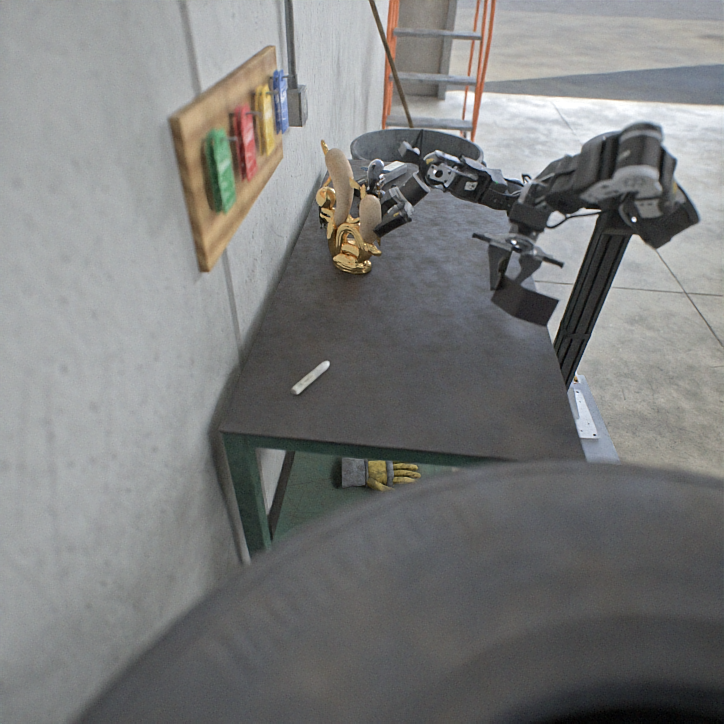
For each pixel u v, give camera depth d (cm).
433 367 104.1
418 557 41.1
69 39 47.8
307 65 152.6
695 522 44.3
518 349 109.5
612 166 80.3
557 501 45.6
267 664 34.8
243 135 86.5
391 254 139.4
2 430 43.8
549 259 95.0
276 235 133.2
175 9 67.9
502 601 39.2
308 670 34.8
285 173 137.1
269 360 104.2
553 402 97.4
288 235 147.3
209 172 79.8
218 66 84.3
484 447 88.4
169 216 71.4
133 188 61.4
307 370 102.2
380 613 37.8
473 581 40.0
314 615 37.4
